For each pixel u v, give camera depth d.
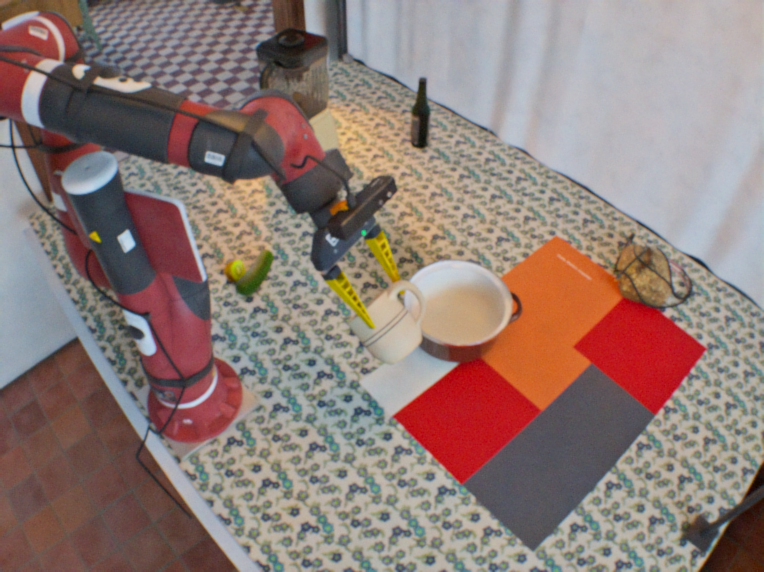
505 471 1.069
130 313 0.866
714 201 1.307
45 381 2.031
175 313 0.925
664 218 1.462
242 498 1.029
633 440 1.102
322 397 1.179
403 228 1.505
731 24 1.026
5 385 2.002
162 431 1.022
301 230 1.499
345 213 0.758
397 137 1.771
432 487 1.050
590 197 1.597
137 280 0.822
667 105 1.270
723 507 0.985
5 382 1.999
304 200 0.795
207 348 1.001
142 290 0.840
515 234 1.494
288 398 1.176
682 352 1.243
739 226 1.276
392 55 1.964
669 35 1.160
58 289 1.366
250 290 1.316
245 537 0.977
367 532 0.991
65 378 2.047
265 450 1.097
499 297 1.257
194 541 1.663
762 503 1.687
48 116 0.608
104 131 0.618
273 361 1.235
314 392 1.186
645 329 1.289
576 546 0.961
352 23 2.010
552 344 1.265
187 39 3.932
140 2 4.549
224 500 1.024
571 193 1.607
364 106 1.889
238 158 0.640
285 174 0.739
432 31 1.734
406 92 1.951
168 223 0.750
